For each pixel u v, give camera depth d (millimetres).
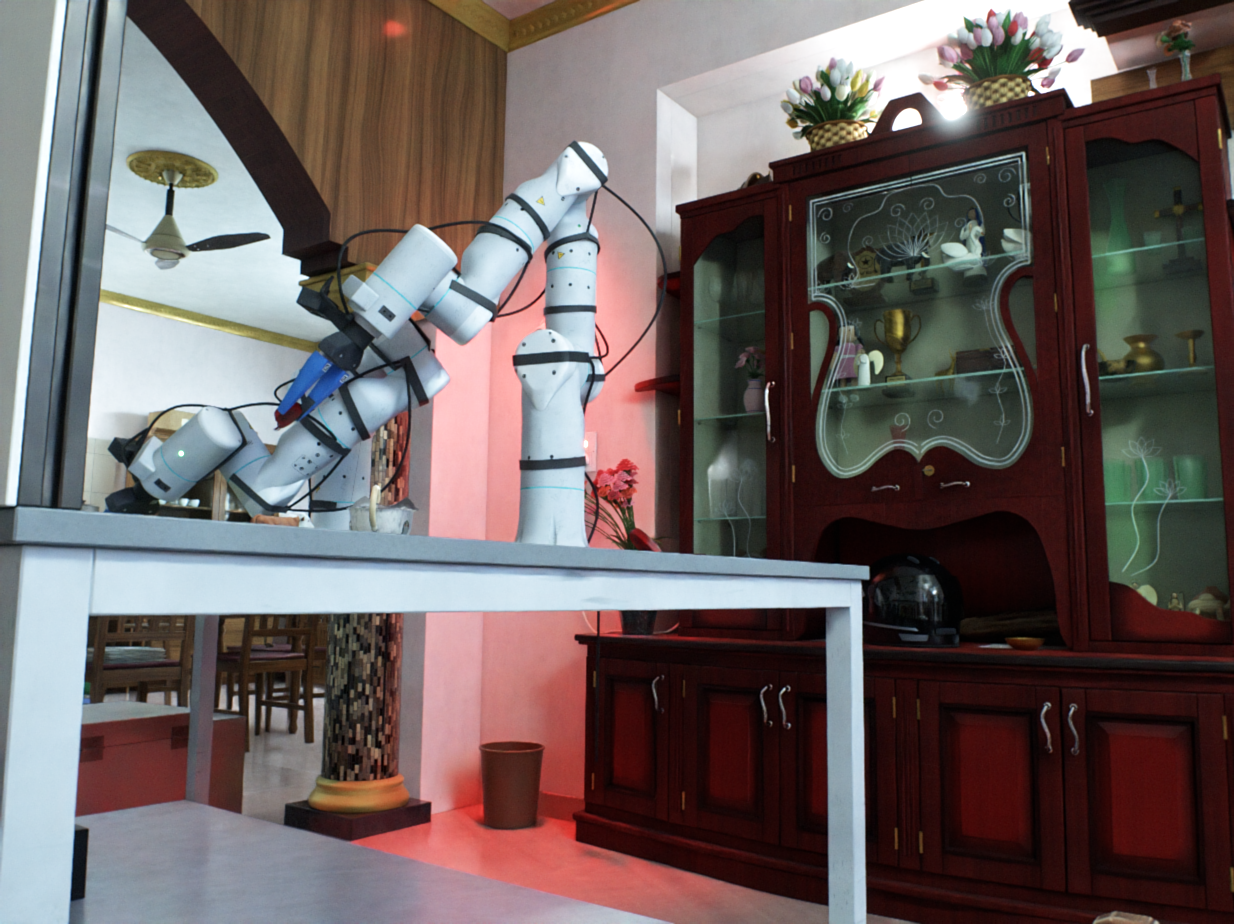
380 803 3263
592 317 2012
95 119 642
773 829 2677
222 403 8604
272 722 5865
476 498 3834
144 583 659
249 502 1946
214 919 1676
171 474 1879
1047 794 2287
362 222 3404
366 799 3251
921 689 2470
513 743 3569
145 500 1928
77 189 638
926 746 2447
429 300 1824
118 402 7843
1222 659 2227
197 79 3135
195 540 680
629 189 3643
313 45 3277
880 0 3137
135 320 8001
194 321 8419
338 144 3339
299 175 3249
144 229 6421
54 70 622
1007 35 2752
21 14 659
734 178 3712
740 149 3711
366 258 3409
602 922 1702
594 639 3212
